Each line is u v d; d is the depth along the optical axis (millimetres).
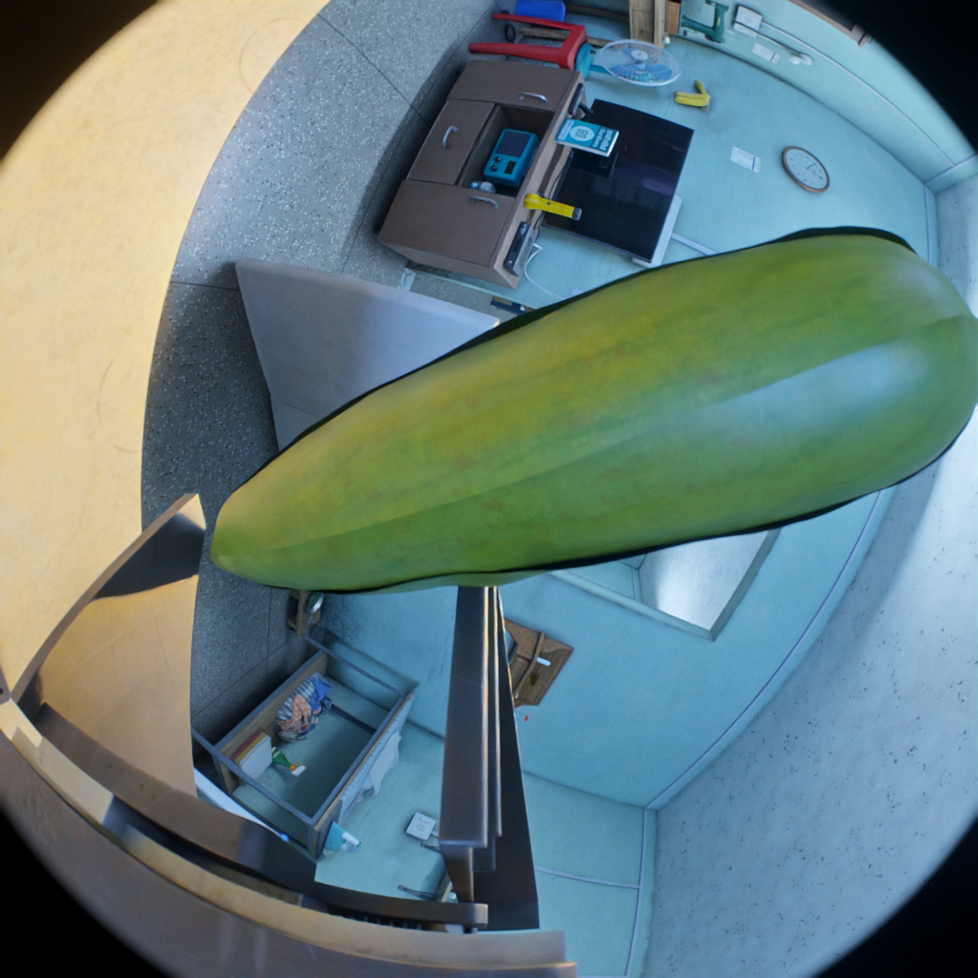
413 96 1062
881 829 479
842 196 1092
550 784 2223
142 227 146
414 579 59
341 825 1518
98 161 81
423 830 1637
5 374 90
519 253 1329
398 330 847
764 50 764
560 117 1086
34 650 134
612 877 1553
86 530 189
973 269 612
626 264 1525
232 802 900
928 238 906
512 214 1223
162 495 985
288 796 1544
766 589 1660
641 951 976
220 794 901
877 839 458
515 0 940
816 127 986
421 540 50
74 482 170
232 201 755
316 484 55
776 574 1633
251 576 78
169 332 797
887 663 1014
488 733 53
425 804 1839
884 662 1036
